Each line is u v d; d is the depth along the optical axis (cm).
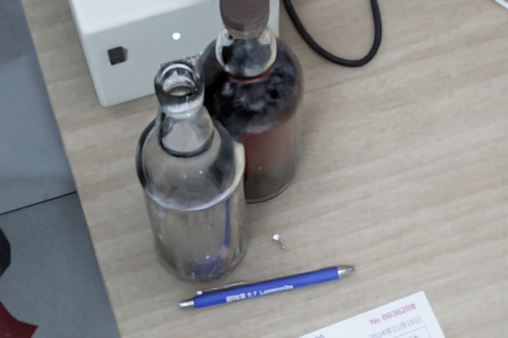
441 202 104.7
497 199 104.7
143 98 109.0
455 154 106.4
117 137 107.5
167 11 97.2
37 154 172.6
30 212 185.8
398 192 105.1
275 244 103.4
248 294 100.8
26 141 168.2
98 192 105.5
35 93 157.7
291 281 101.1
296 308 101.2
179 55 103.8
